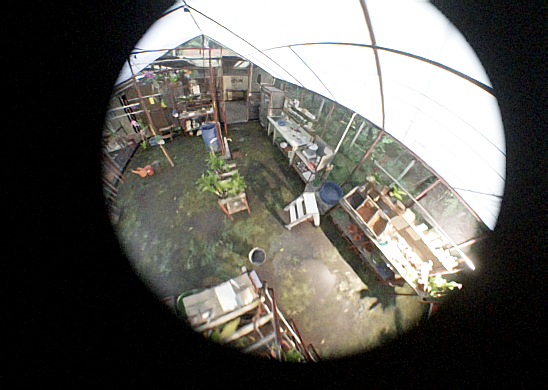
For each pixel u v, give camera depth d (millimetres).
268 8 506
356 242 1900
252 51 1970
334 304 1150
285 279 1387
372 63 619
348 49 634
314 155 2871
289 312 986
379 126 1708
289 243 1892
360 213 1742
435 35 176
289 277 1425
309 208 1794
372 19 296
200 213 1745
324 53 866
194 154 2729
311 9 413
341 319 950
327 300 1199
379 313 982
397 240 1427
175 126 2975
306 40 788
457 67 196
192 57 2240
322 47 786
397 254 1262
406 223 1434
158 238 1054
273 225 2085
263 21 706
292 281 1382
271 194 2607
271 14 572
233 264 1340
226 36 1522
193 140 3118
